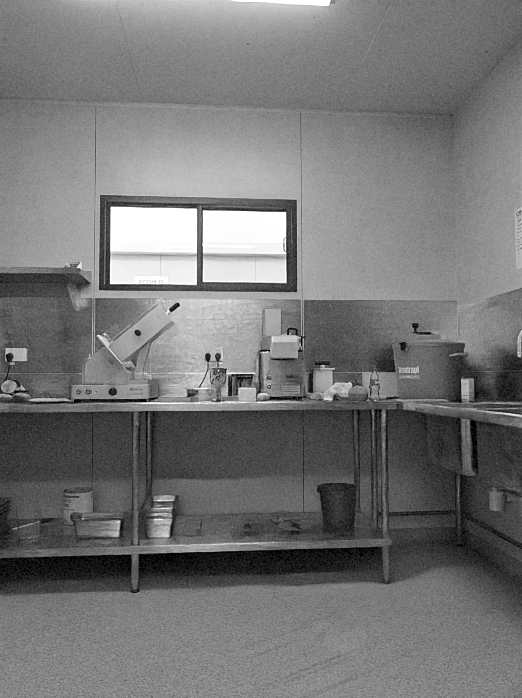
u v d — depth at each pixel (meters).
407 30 2.689
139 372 2.760
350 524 2.978
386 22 2.628
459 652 2.044
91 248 3.303
